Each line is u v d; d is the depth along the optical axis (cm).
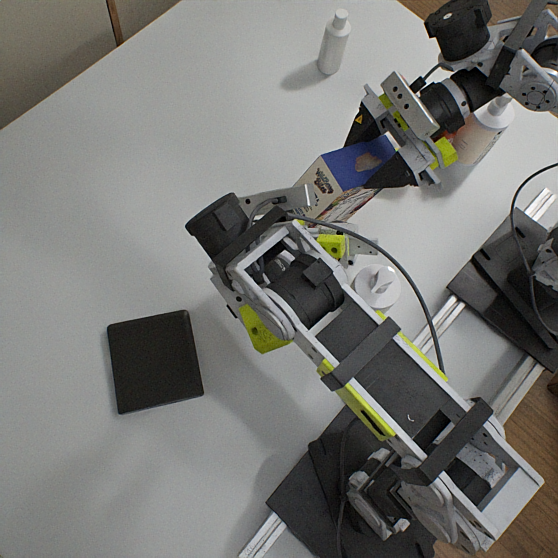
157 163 110.0
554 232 90.4
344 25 111.0
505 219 108.6
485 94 73.5
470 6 67.5
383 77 122.4
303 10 126.7
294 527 86.3
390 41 125.9
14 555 85.0
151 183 108.3
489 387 100.5
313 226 84.8
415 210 111.7
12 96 122.3
